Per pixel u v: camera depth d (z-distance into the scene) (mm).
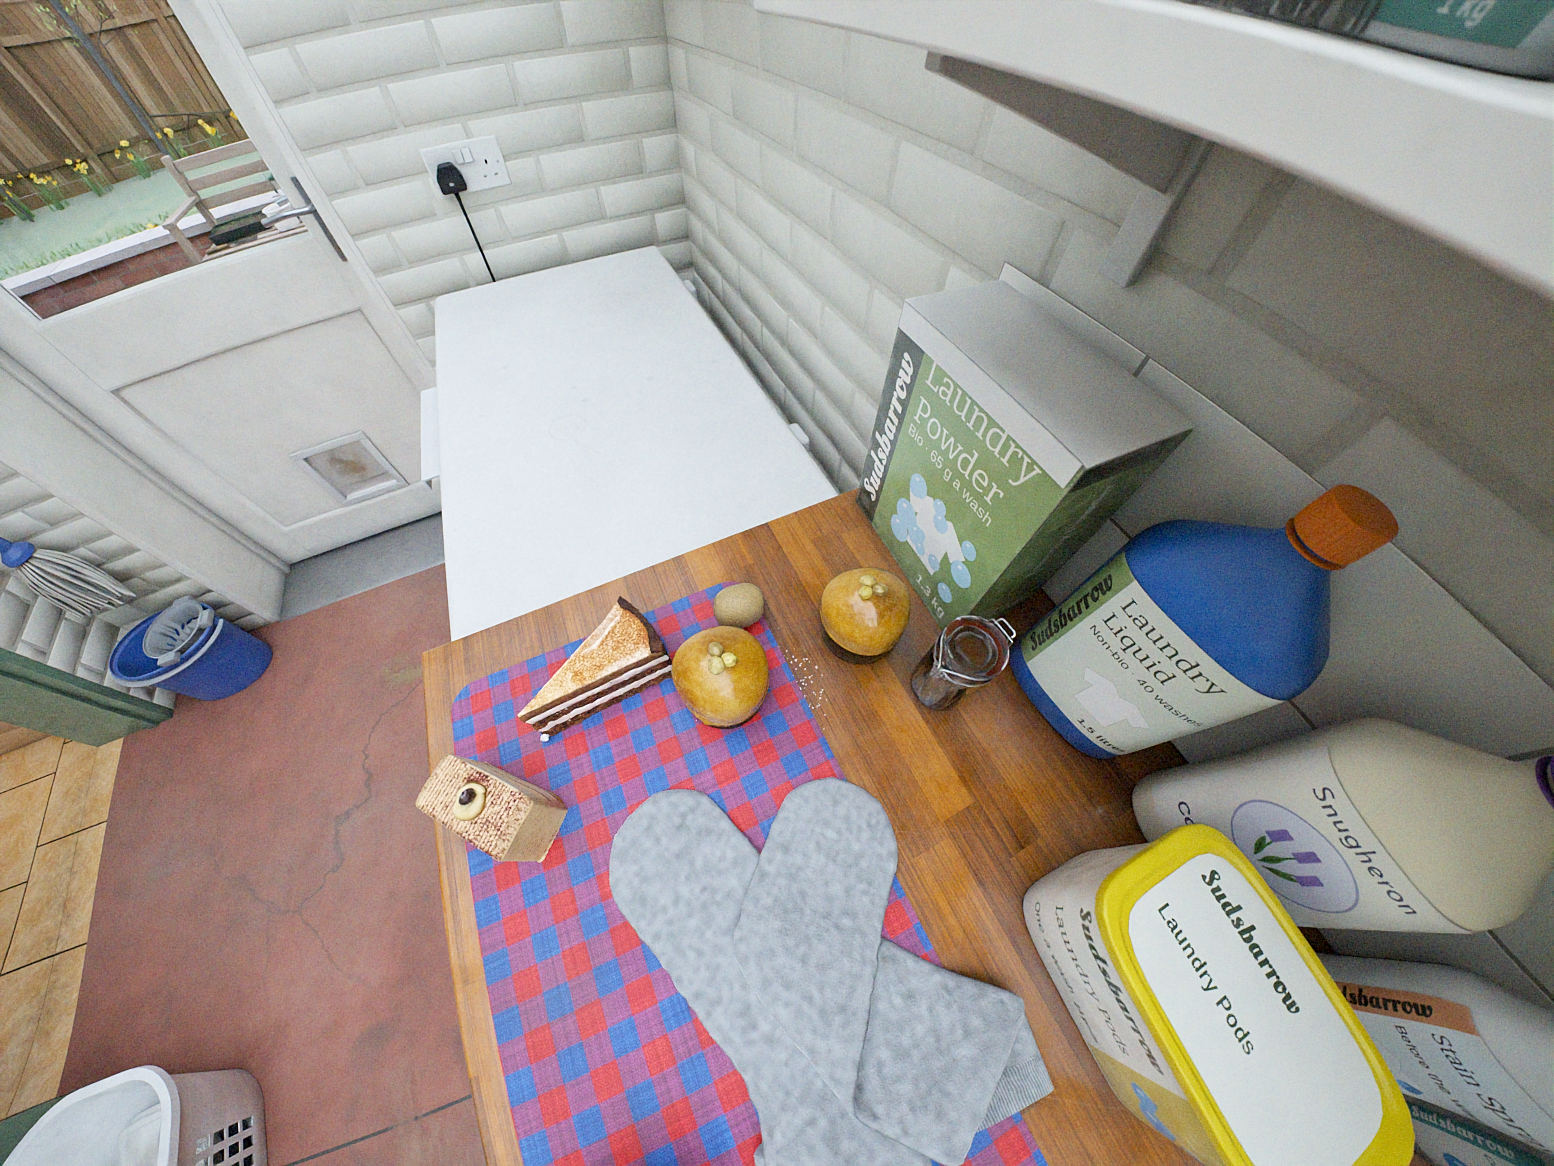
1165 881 231
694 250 1122
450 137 791
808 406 844
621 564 557
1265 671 223
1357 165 61
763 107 615
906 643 437
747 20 567
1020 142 324
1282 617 215
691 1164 240
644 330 846
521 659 427
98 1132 616
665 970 298
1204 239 247
